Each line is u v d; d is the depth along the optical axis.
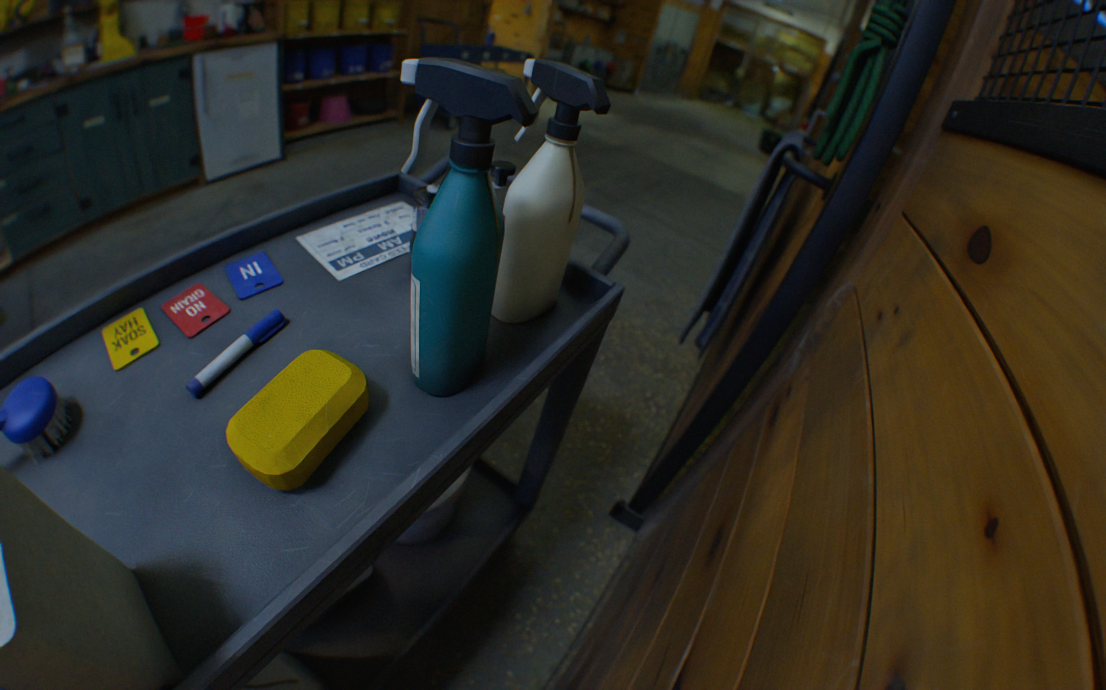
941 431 0.203
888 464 0.248
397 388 0.392
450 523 0.868
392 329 0.449
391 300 0.484
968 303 0.244
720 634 0.329
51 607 0.072
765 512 0.433
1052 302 0.136
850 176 0.521
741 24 13.342
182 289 0.399
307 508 0.278
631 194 3.213
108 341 0.305
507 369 0.448
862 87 0.457
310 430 0.284
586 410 1.472
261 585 0.221
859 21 3.425
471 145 0.275
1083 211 0.119
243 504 0.260
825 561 0.254
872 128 0.471
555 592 0.968
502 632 0.858
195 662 0.160
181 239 1.587
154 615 0.167
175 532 0.219
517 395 0.387
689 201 3.464
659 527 0.995
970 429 0.175
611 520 1.167
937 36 0.352
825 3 6.601
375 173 2.520
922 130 0.410
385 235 0.581
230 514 0.250
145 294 0.366
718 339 1.703
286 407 0.287
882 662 0.135
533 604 0.929
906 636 0.133
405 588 0.733
